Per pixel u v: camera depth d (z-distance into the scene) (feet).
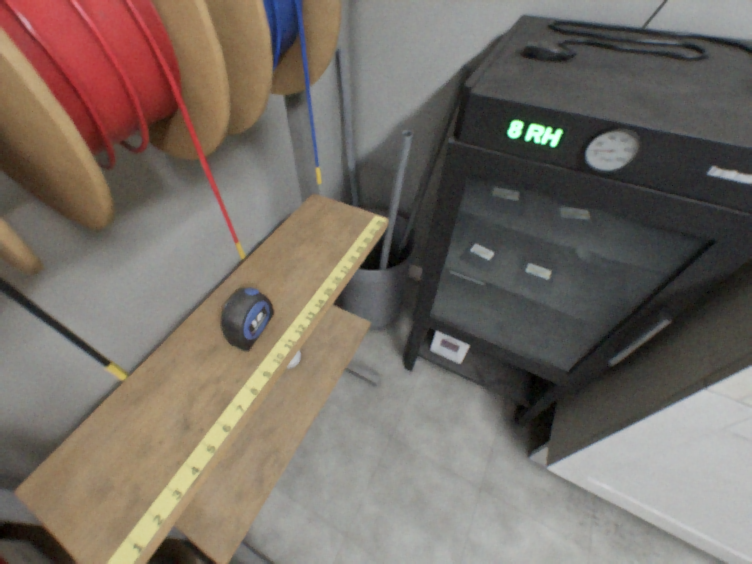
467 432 3.753
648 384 2.076
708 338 1.741
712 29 2.089
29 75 0.609
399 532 3.212
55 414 1.997
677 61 1.788
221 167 2.410
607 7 2.244
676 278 1.731
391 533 3.209
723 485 2.083
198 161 2.225
